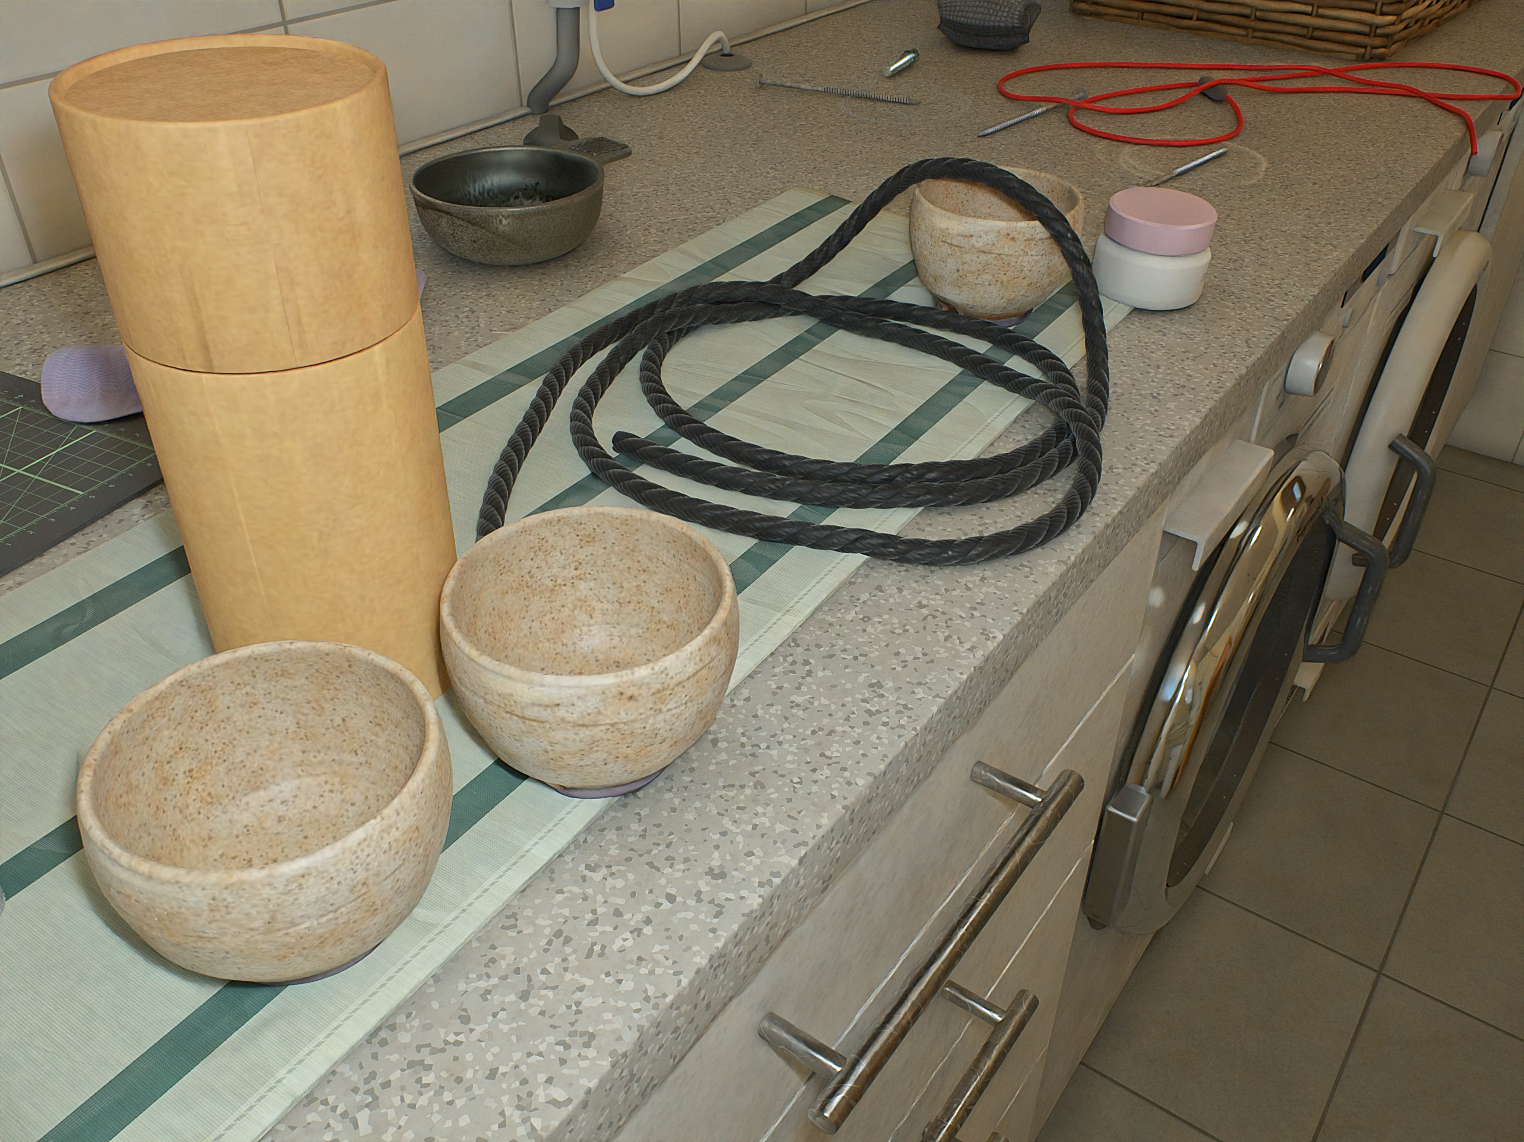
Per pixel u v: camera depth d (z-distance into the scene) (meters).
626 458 0.566
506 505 0.523
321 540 0.373
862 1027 0.563
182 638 0.460
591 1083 0.322
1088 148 0.939
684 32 1.137
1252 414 0.872
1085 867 0.858
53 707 0.430
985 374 0.623
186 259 0.319
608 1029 0.334
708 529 0.521
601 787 0.388
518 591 0.416
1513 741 1.729
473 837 0.384
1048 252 0.636
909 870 0.541
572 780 0.374
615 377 0.629
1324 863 1.552
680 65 1.125
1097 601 0.642
